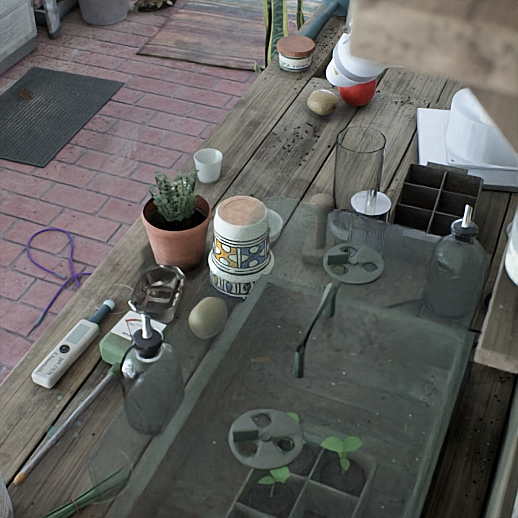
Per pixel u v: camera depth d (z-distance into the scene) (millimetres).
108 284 1082
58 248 2489
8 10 3197
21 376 962
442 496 843
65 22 3670
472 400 938
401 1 238
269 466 640
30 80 3254
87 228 2560
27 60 3395
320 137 1347
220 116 3053
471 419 918
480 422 914
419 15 233
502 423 913
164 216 1056
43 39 3539
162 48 3447
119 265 1110
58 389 948
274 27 2234
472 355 990
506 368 453
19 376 962
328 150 1319
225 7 3764
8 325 2244
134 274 1097
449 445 891
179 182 1172
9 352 2169
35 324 2238
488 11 234
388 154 1311
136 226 1173
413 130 1365
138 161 2837
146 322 822
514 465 681
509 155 1242
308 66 1515
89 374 969
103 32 3588
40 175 2772
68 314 1040
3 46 3226
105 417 919
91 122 3024
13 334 2219
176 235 1039
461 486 852
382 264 818
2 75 3299
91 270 2414
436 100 1499
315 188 1242
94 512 827
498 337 459
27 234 2538
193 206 1054
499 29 226
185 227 1072
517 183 1233
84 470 865
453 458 878
